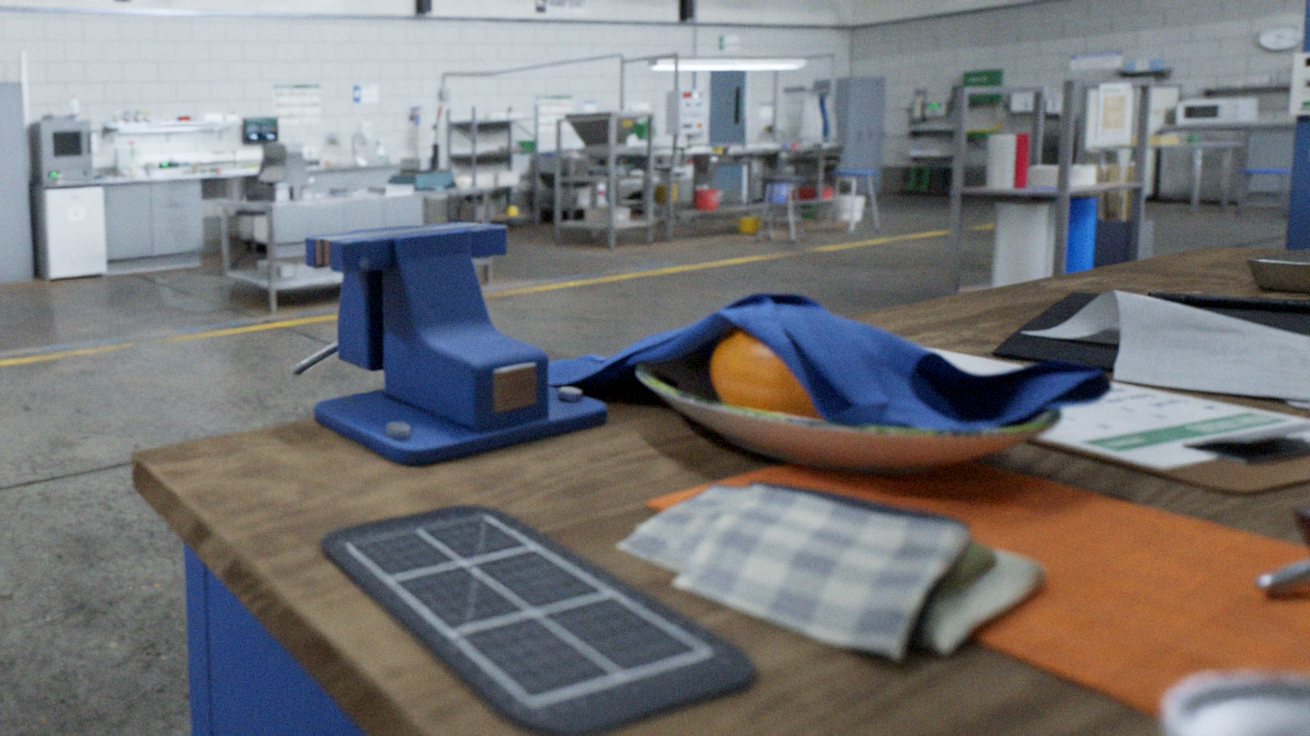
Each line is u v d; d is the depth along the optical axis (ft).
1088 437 1.823
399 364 2.183
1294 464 1.646
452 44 30.774
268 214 17.069
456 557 1.438
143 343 15.158
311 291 19.756
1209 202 29.217
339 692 1.214
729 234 26.614
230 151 27.570
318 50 28.595
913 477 1.677
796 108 38.656
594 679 1.100
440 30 30.520
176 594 6.503
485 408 1.942
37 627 6.135
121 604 6.396
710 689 1.070
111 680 5.476
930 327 2.892
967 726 0.996
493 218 30.505
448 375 2.008
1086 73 32.523
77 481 8.859
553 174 33.142
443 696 1.093
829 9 39.070
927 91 37.259
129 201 23.985
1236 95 29.100
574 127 25.527
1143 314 2.436
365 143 29.382
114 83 25.866
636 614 1.244
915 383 1.741
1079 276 3.657
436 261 2.185
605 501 1.648
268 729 1.645
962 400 1.809
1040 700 1.034
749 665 1.114
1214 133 28.428
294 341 14.766
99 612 6.298
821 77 39.199
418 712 1.065
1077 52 32.718
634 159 25.360
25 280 23.712
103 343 15.308
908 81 37.886
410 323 2.129
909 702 1.041
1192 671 1.066
